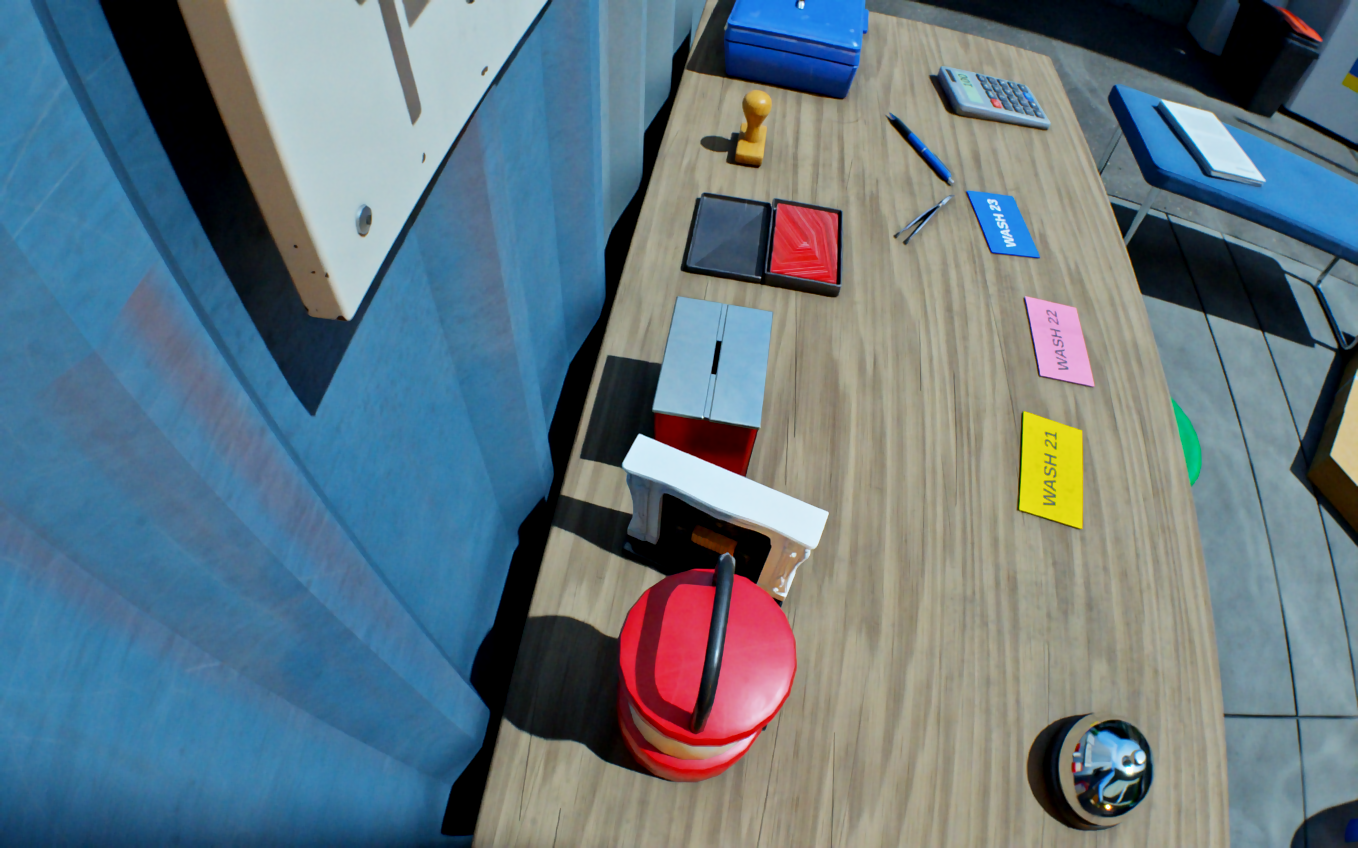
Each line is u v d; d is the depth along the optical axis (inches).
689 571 13.89
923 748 17.81
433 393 14.11
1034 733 17.97
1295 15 90.23
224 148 6.53
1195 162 58.34
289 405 8.93
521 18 10.31
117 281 4.50
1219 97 103.56
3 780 4.31
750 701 12.55
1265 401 64.68
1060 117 34.63
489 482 19.08
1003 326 25.82
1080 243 28.86
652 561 20.19
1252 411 63.79
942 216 28.97
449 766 17.54
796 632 19.48
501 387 16.71
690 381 19.36
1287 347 69.55
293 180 5.71
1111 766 15.65
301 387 9.16
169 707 6.85
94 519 5.25
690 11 37.03
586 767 17.37
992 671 18.94
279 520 7.49
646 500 18.40
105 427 4.85
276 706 9.34
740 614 13.41
